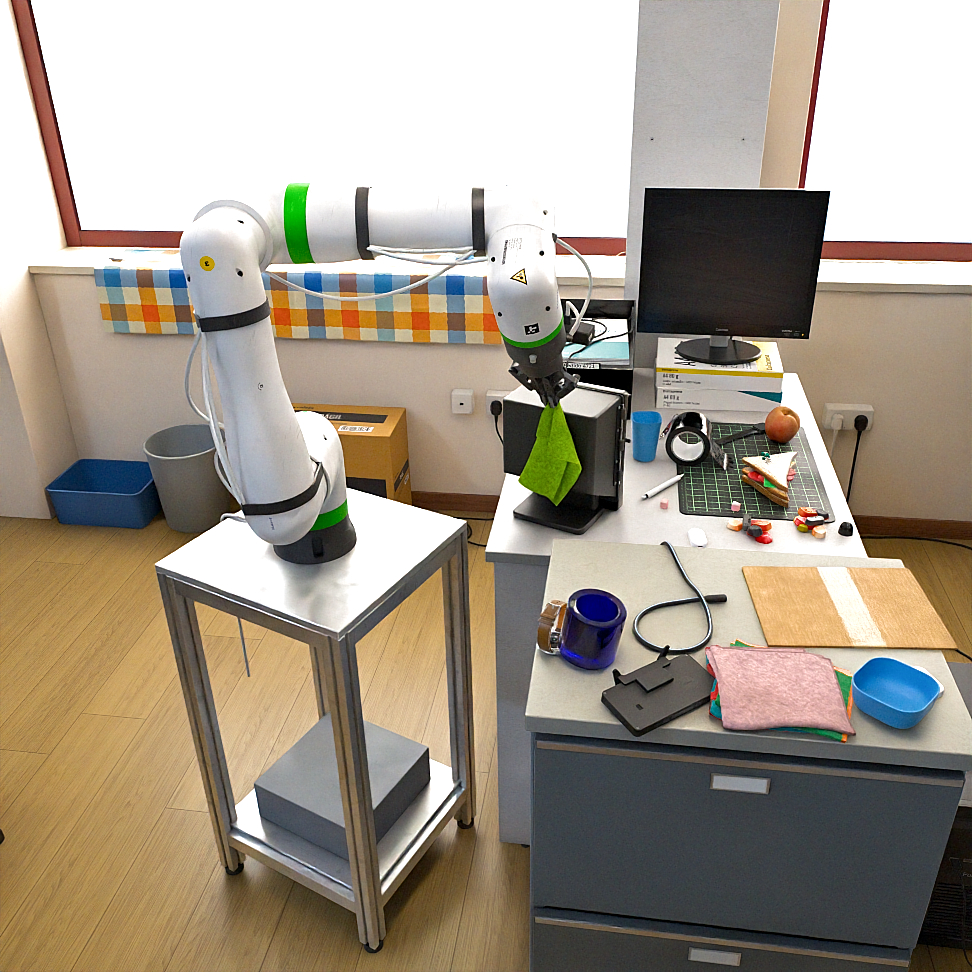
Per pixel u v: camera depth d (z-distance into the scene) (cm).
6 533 343.5
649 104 228.6
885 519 326.3
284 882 207.0
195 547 176.2
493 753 240.2
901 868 133.8
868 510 327.0
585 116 305.5
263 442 141.0
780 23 261.7
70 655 279.5
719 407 230.7
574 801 137.3
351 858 179.4
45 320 340.8
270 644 282.1
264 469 142.4
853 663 137.5
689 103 227.2
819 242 214.9
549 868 144.8
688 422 201.8
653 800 134.8
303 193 143.5
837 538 177.5
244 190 142.3
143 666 274.2
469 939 193.7
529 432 175.3
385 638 283.5
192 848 215.7
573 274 304.4
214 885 206.7
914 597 151.0
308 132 321.2
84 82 324.7
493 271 137.9
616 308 248.6
